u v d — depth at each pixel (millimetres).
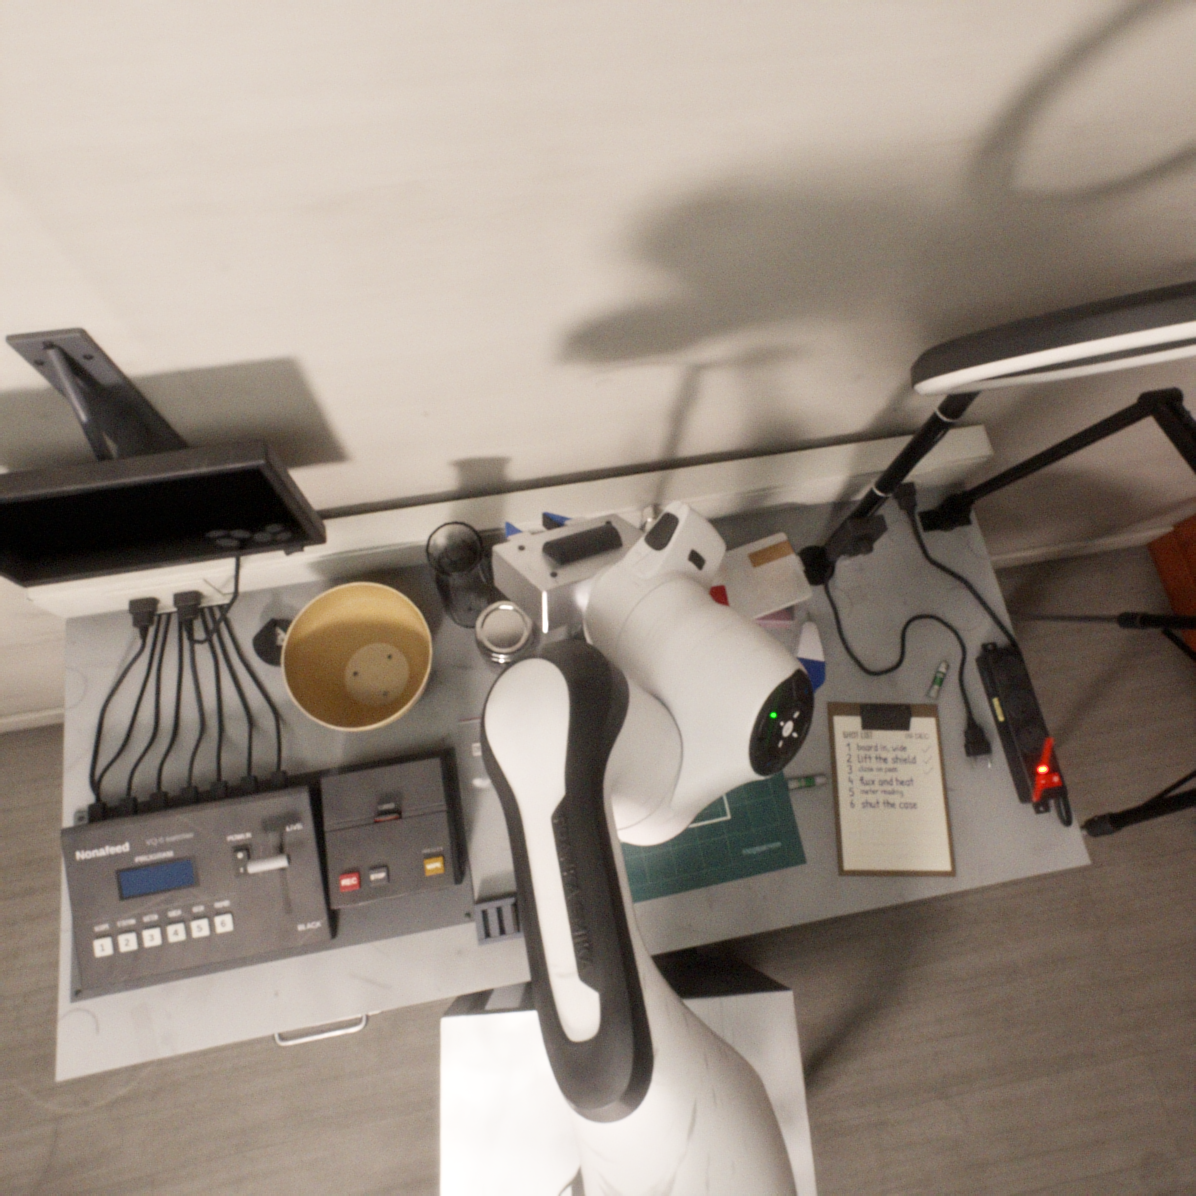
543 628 645
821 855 1069
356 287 708
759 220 721
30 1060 1609
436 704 1101
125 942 954
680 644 547
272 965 995
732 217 711
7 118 515
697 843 1063
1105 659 1979
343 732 1084
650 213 689
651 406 995
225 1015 977
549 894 443
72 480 703
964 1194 1626
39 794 1756
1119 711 1941
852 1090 1669
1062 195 765
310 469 987
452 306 754
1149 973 1769
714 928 1035
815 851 1070
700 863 1055
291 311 721
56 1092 1596
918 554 1205
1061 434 1318
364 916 1013
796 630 1160
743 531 1201
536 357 855
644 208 682
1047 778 1076
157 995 979
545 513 768
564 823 450
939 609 1181
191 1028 971
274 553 1058
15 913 1685
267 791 1052
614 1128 404
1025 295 913
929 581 1193
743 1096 424
